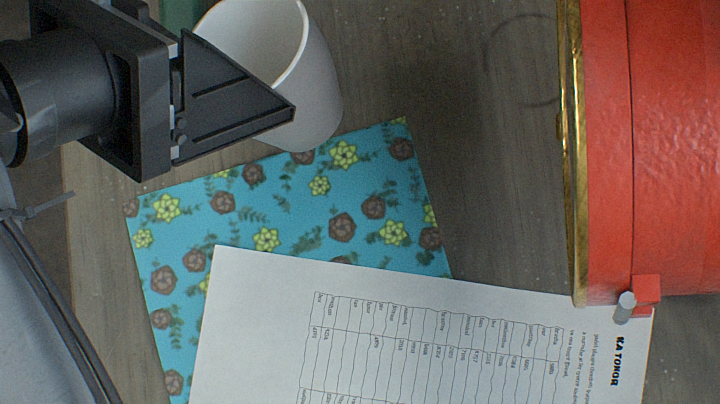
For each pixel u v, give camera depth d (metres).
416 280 0.913
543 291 0.906
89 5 0.733
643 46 0.663
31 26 0.756
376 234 0.923
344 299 0.916
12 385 0.567
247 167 0.942
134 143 0.715
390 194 0.927
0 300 0.571
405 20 0.954
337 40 0.956
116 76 0.711
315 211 0.930
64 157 0.961
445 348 0.902
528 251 0.913
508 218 0.919
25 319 0.572
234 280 0.925
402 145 0.933
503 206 0.920
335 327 0.913
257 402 0.908
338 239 0.925
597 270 0.698
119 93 0.714
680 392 0.883
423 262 0.915
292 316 0.917
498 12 0.948
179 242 0.936
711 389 0.881
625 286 0.710
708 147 0.660
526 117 0.931
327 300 0.917
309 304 0.917
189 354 0.920
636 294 0.706
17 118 0.645
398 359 0.904
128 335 0.931
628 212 0.672
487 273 0.913
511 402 0.892
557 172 0.921
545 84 0.934
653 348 0.891
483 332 0.902
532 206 0.918
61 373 0.574
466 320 0.904
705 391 0.882
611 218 0.674
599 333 0.896
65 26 0.724
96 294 0.939
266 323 0.918
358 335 0.910
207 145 0.756
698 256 0.693
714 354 0.886
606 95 0.659
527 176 0.923
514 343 0.900
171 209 0.942
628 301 0.706
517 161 0.925
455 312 0.906
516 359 0.898
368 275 0.917
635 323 0.895
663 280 0.713
